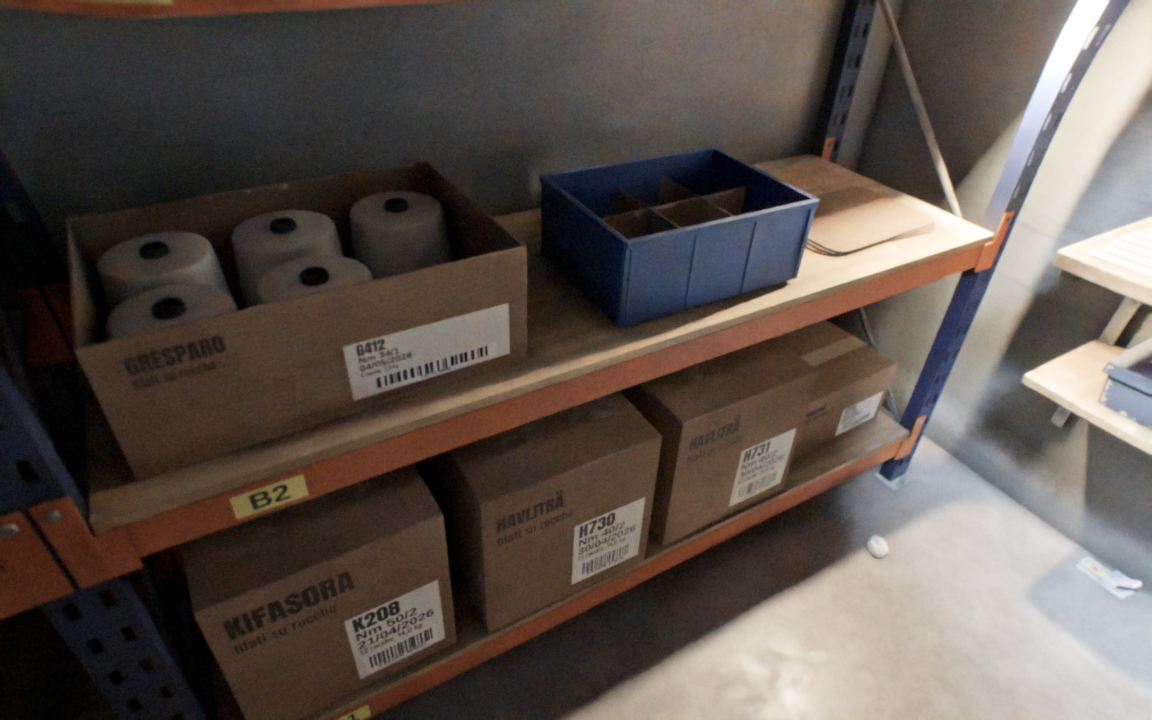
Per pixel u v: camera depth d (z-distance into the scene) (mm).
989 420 1980
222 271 1035
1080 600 1712
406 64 1288
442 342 981
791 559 1780
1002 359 1897
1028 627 1641
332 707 1225
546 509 1235
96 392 766
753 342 1283
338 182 1156
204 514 864
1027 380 1525
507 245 1017
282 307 830
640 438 1285
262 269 1013
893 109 1976
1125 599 1725
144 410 806
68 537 781
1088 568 1772
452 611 1277
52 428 1306
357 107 1284
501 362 1063
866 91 1973
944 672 1539
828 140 1882
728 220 1140
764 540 1826
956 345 1751
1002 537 1864
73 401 1226
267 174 1265
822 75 1851
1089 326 1680
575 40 1435
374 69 1264
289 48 1175
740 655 1557
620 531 1398
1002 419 1944
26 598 798
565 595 1424
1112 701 1519
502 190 1531
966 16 1731
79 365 1191
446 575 1211
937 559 1797
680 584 1704
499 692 1467
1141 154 1512
